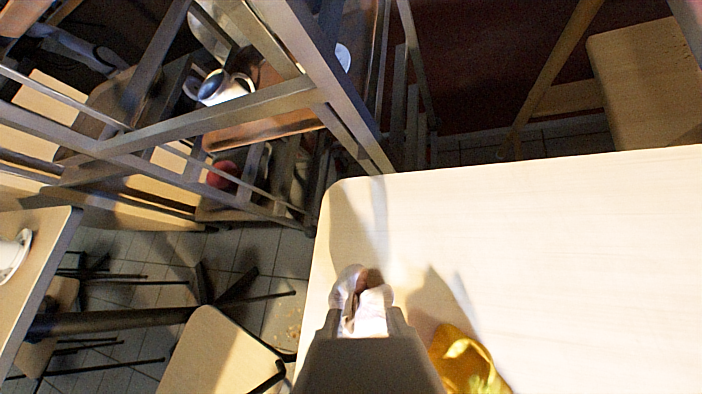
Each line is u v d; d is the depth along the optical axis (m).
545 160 0.198
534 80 0.991
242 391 0.547
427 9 1.392
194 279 1.398
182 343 0.669
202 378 0.602
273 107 0.253
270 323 1.096
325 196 0.277
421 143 0.826
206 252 1.436
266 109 0.257
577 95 0.603
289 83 0.239
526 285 0.174
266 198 1.069
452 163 1.010
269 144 1.149
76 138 0.386
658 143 0.318
